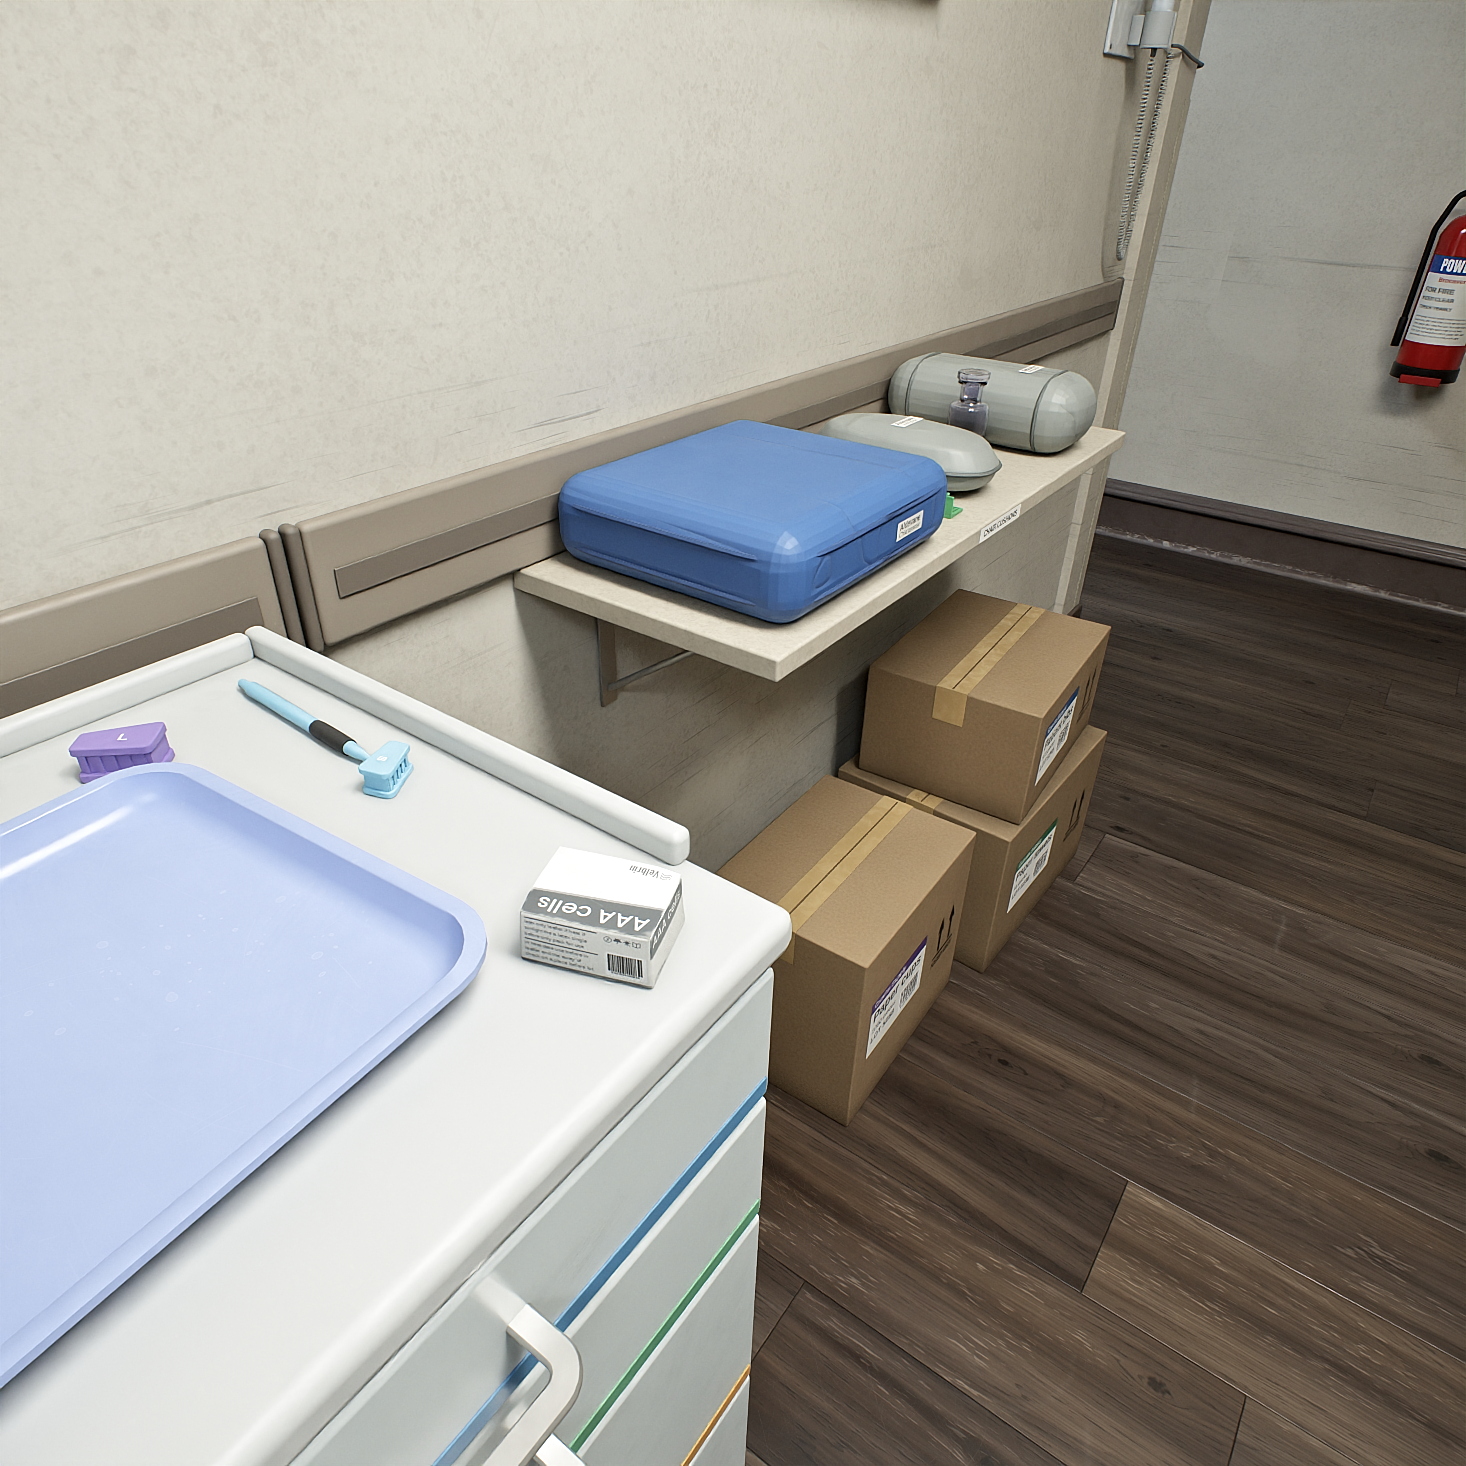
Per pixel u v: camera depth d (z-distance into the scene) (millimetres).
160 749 548
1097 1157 1303
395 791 532
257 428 680
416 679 868
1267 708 2339
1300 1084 1411
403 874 445
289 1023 395
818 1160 1290
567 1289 404
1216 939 1662
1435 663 2561
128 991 407
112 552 629
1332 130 2577
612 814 500
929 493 924
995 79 1366
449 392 799
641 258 925
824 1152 1300
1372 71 2484
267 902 455
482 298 795
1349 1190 1270
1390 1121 1361
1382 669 2525
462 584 855
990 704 1409
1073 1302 1141
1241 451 3012
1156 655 2565
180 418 636
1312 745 2201
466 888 471
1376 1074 1429
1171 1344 1103
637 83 853
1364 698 2392
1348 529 2916
